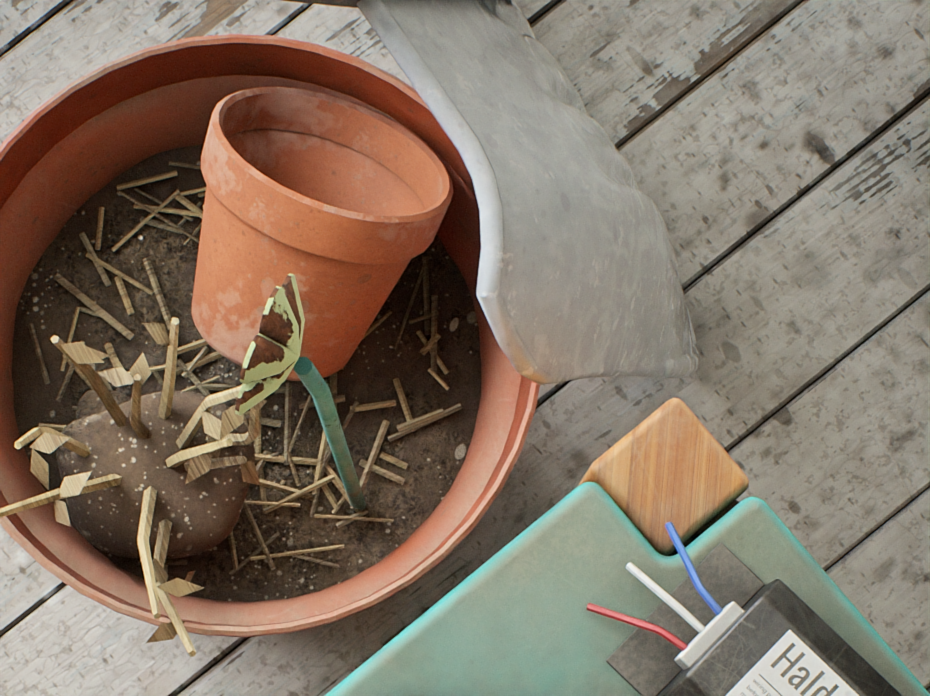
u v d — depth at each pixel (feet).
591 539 3.026
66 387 4.049
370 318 3.877
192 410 3.861
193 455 3.766
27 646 4.516
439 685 3.008
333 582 4.053
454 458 4.064
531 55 3.698
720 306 4.589
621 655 3.010
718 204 4.605
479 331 4.092
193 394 3.869
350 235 3.672
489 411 3.985
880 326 4.596
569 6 4.634
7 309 4.031
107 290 4.092
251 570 4.061
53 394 4.072
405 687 3.008
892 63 4.633
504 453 3.870
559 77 3.826
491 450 3.913
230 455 3.877
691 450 3.091
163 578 3.729
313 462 4.058
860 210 4.608
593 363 3.626
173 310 4.093
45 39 4.613
